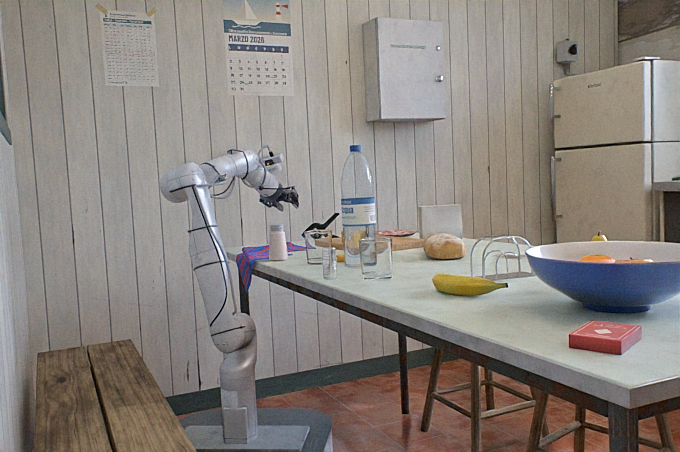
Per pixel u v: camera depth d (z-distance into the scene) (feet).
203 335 9.032
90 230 8.330
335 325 9.911
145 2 8.485
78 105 8.198
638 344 2.773
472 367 7.137
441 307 3.700
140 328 8.660
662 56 11.325
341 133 9.794
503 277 4.548
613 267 3.065
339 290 4.470
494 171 11.074
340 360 9.978
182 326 8.900
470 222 10.911
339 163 9.804
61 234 8.187
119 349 6.945
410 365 10.507
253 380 5.476
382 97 9.510
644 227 9.515
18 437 4.571
